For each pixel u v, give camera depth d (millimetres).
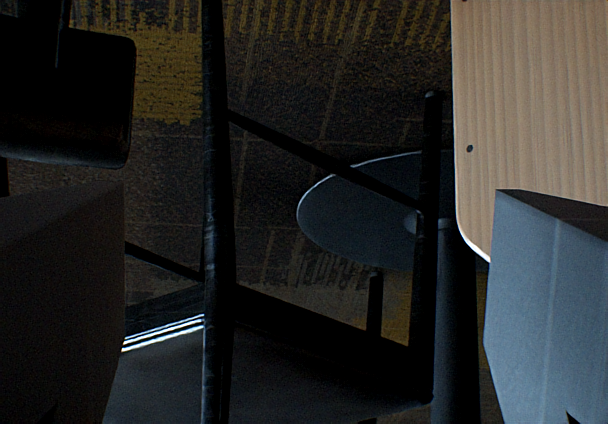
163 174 2611
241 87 2338
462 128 623
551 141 593
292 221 2776
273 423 2233
